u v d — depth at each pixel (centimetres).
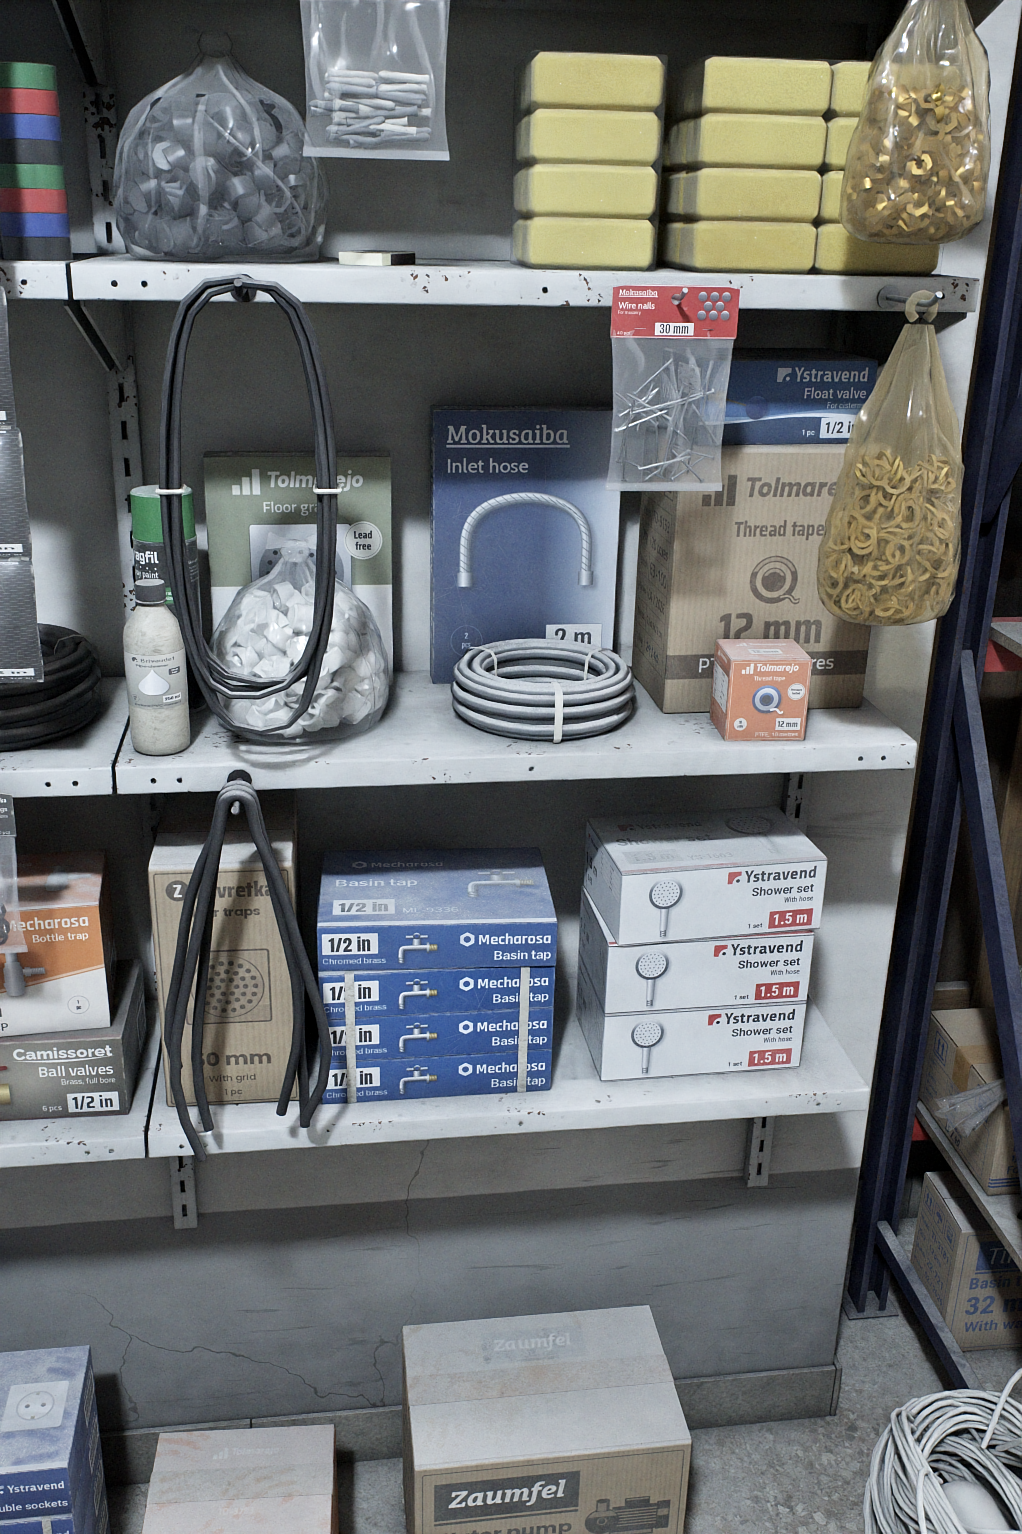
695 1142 196.7
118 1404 199.7
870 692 174.7
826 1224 205.5
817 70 121.0
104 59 135.8
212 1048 151.5
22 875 151.2
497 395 155.1
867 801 180.4
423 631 163.9
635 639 161.6
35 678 124.5
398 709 150.6
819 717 151.0
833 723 149.3
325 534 121.8
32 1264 189.0
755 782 177.2
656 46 144.4
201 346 149.0
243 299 119.6
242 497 148.3
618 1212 199.4
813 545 146.3
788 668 141.1
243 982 149.1
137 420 149.0
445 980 151.2
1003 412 189.1
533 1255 200.1
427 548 160.4
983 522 191.0
